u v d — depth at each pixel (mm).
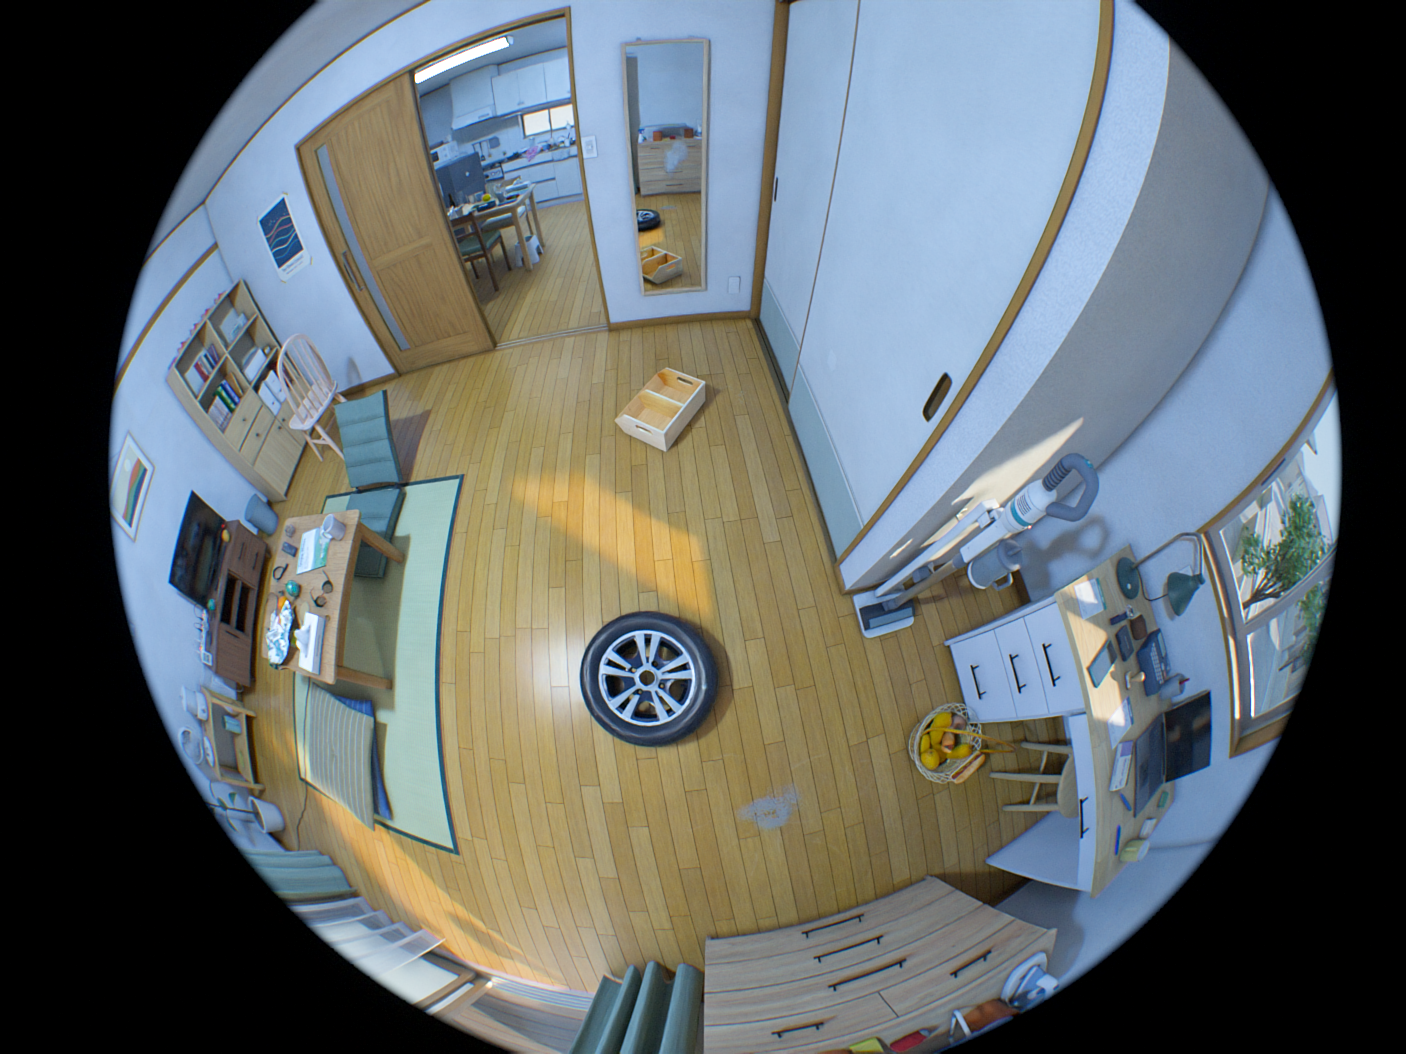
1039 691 745
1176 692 397
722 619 1373
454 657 1183
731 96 1240
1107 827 279
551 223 3654
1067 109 204
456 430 1842
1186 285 266
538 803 905
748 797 992
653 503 1642
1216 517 410
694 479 1718
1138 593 686
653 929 625
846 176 919
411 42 452
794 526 1602
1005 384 545
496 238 2551
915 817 896
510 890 632
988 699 975
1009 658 905
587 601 1383
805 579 1470
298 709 775
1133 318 355
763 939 562
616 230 1777
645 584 1438
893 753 1065
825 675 1254
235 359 942
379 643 1137
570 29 774
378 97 619
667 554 1513
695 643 1213
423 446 1772
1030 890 451
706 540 1555
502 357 2195
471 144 3203
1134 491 783
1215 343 356
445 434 1824
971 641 1112
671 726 1051
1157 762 320
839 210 1025
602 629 1229
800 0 702
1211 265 199
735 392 2034
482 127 3055
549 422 1883
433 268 1619
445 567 1395
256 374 1125
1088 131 188
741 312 2394
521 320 2435
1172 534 603
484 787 898
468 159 2821
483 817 818
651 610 1380
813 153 1147
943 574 984
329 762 626
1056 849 480
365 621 1177
